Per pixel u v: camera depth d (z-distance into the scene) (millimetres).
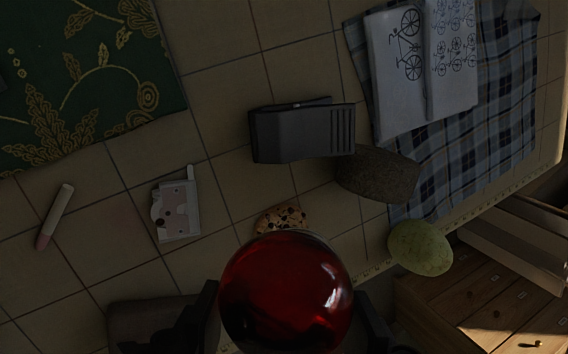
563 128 721
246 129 411
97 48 305
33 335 390
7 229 338
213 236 445
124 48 315
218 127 396
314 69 419
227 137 405
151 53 326
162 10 329
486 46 525
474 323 1604
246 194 443
